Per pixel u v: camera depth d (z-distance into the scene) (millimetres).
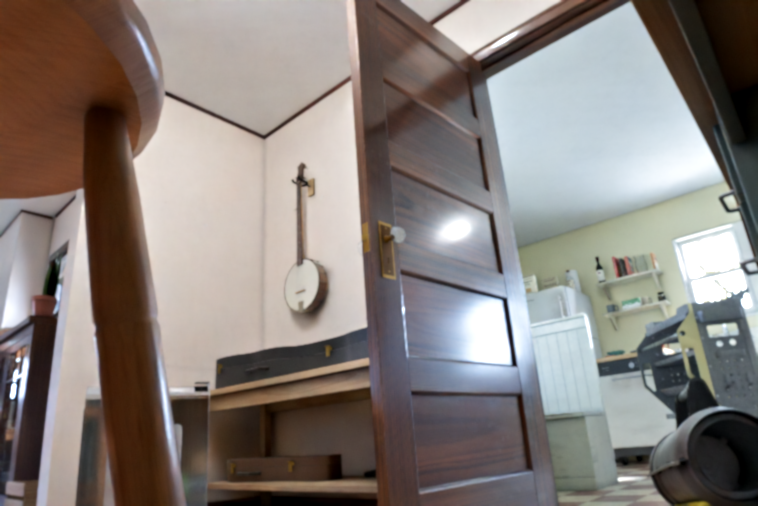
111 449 248
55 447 2140
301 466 2235
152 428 252
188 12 2530
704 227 4803
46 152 344
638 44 2947
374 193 1548
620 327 5144
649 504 2212
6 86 279
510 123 3658
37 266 4339
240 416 2861
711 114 828
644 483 2975
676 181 4703
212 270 2996
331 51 2870
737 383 2917
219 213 3147
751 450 1203
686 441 1117
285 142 3423
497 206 2098
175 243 2863
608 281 5141
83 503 1268
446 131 2006
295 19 2630
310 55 2888
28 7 230
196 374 2735
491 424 1652
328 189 3003
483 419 1629
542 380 3605
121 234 279
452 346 1624
